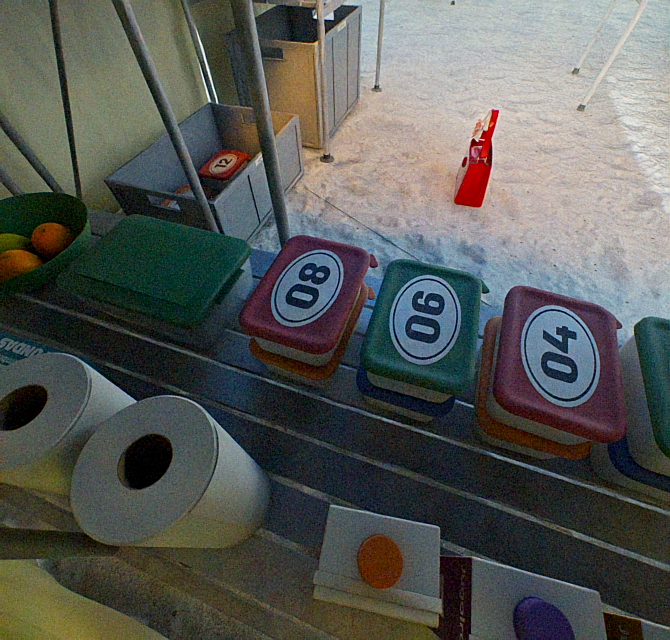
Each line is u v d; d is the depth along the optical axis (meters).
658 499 0.432
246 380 0.541
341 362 0.560
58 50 0.589
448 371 0.391
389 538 0.232
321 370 0.471
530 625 0.204
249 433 0.491
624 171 1.417
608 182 1.371
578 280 1.057
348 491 0.444
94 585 0.626
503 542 0.407
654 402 0.365
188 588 0.396
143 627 0.557
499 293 1.028
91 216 0.799
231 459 0.284
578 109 1.749
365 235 1.195
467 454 0.469
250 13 0.385
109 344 0.585
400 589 0.227
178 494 0.236
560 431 0.376
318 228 1.221
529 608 0.209
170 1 1.239
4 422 0.280
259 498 0.376
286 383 0.540
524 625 0.205
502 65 2.157
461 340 0.416
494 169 1.439
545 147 1.543
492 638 0.212
